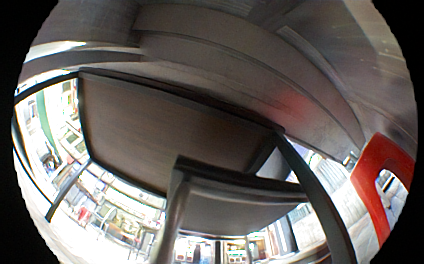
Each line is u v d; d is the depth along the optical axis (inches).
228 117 16.51
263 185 8.13
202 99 16.97
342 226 2.99
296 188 9.11
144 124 18.94
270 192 8.34
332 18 2.40
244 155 21.49
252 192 8.22
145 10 8.51
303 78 12.83
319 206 5.98
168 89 16.26
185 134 19.68
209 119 18.39
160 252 2.55
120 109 17.57
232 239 14.29
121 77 14.89
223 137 19.80
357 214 26.37
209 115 18.09
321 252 6.77
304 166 9.77
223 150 21.01
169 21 9.95
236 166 22.79
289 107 19.68
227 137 19.79
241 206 9.31
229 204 9.08
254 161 20.62
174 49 15.64
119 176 25.23
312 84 13.04
